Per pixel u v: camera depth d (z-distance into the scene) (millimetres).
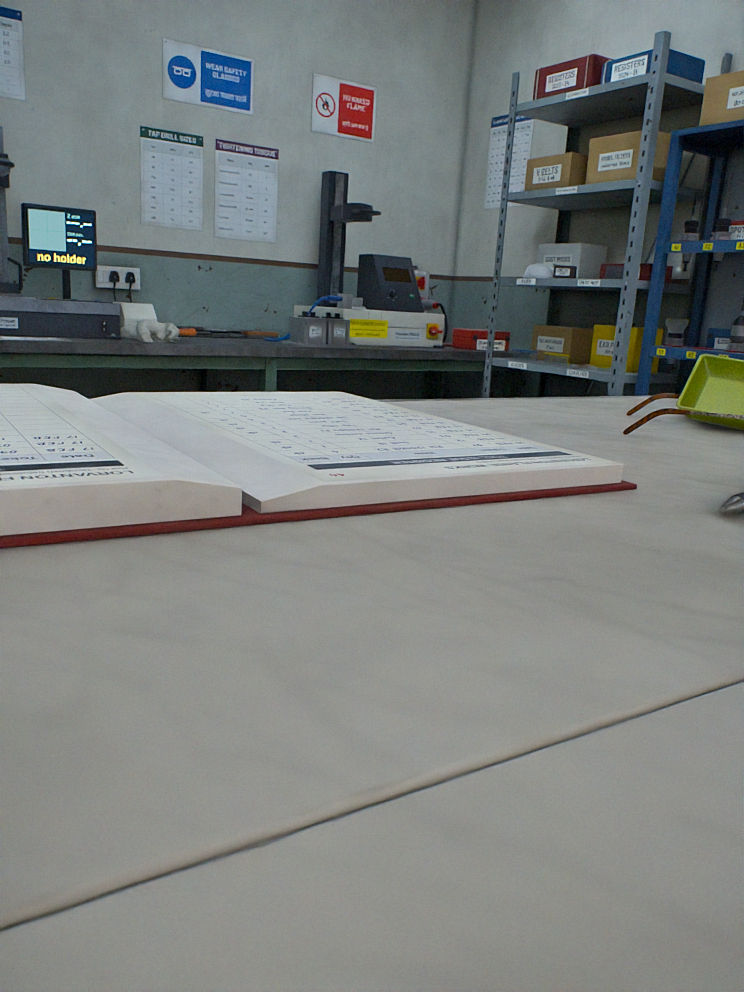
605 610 245
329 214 3654
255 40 3465
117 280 3333
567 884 126
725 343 2895
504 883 125
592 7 3415
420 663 201
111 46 3173
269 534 301
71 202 3227
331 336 3228
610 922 119
